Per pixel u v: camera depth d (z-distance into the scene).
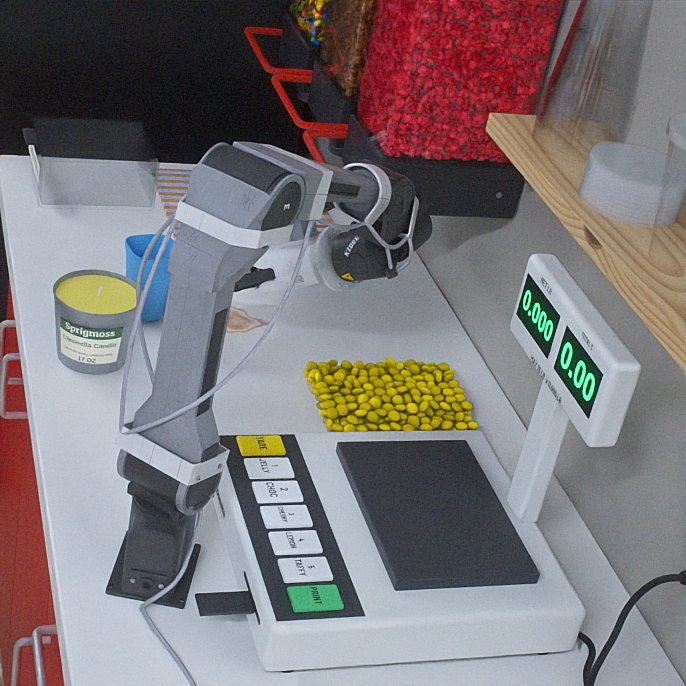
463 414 1.672
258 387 1.688
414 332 1.870
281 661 1.260
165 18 2.318
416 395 1.677
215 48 2.370
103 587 1.342
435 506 1.408
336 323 1.853
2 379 1.848
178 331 1.230
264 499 1.380
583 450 1.583
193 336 1.222
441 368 1.753
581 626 1.420
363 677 1.302
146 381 1.656
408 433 1.537
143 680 1.249
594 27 1.567
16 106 2.334
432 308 1.936
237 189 1.189
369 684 1.296
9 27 2.257
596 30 1.562
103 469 1.498
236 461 1.434
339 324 1.852
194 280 1.200
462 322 1.917
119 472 1.319
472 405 1.689
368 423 1.629
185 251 1.198
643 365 1.460
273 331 1.806
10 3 2.236
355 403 1.645
